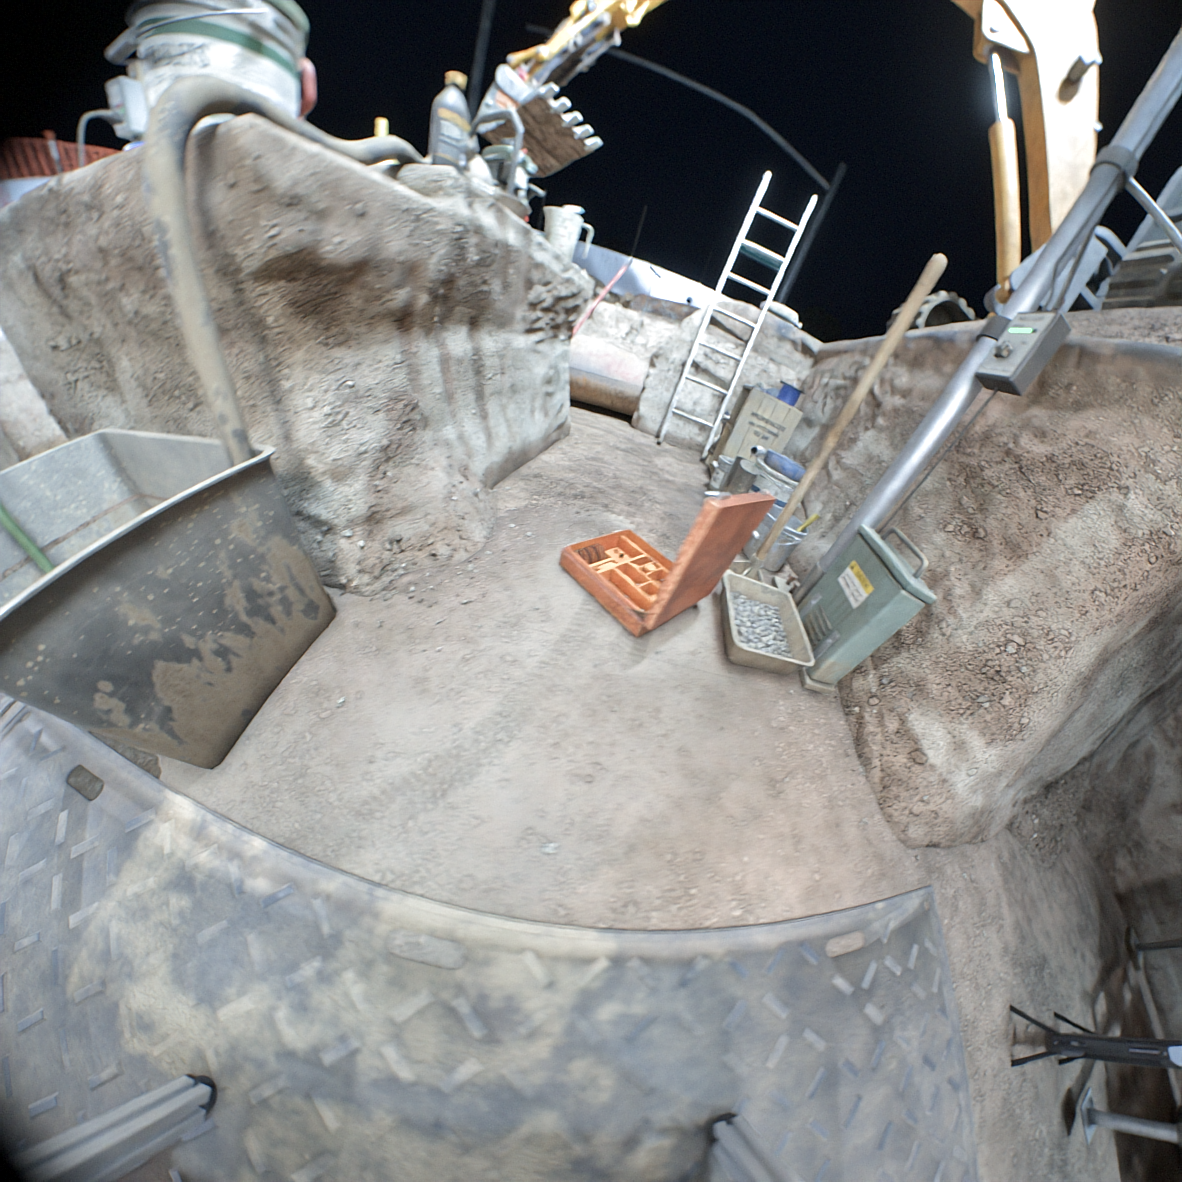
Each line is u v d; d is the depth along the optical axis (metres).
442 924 0.301
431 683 0.529
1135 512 0.293
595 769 0.561
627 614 0.794
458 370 0.645
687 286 3.322
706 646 0.893
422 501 0.632
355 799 0.347
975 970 0.457
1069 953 0.526
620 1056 0.261
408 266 0.295
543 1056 0.233
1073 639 0.432
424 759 0.441
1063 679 0.475
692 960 0.387
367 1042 0.160
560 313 0.942
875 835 0.666
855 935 0.480
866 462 1.162
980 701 0.598
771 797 0.652
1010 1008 0.383
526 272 0.609
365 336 0.333
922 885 0.601
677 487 1.673
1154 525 0.266
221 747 0.248
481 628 0.658
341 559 0.510
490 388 0.814
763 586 1.054
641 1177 0.144
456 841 0.387
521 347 0.844
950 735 0.652
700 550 0.588
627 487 1.438
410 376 0.486
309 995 0.159
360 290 0.256
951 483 0.734
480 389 0.779
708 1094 0.243
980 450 0.640
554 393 1.292
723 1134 0.187
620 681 0.713
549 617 0.754
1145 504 0.274
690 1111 0.222
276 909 0.197
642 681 0.736
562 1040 0.256
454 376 0.644
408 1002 0.215
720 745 0.696
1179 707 0.881
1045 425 0.449
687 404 2.202
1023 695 0.527
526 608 0.744
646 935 0.394
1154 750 0.975
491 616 0.690
